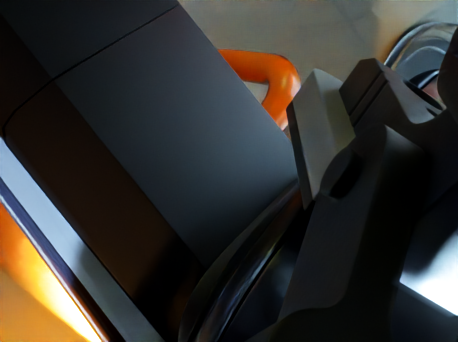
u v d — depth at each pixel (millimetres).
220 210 147
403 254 75
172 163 145
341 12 410
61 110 138
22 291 337
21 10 140
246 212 150
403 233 76
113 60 147
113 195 139
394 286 73
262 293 111
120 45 150
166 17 159
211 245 143
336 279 74
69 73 141
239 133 157
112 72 146
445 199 77
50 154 138
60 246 143
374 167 79
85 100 140
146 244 139
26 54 138
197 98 155
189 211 143
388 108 100
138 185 139
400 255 75
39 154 138
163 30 157
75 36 145
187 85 155
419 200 80
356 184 81
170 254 140
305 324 67
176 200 142
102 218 139
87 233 139
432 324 115
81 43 145
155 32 156
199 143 151
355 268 72
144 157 142
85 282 144
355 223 77
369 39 425
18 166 139
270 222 119
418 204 80
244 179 153
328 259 78
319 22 402
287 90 286
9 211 146
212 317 112
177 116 150
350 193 81
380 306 72
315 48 404
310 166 100
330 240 80
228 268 119
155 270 140
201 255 141
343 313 70
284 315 80
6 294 332
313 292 77
